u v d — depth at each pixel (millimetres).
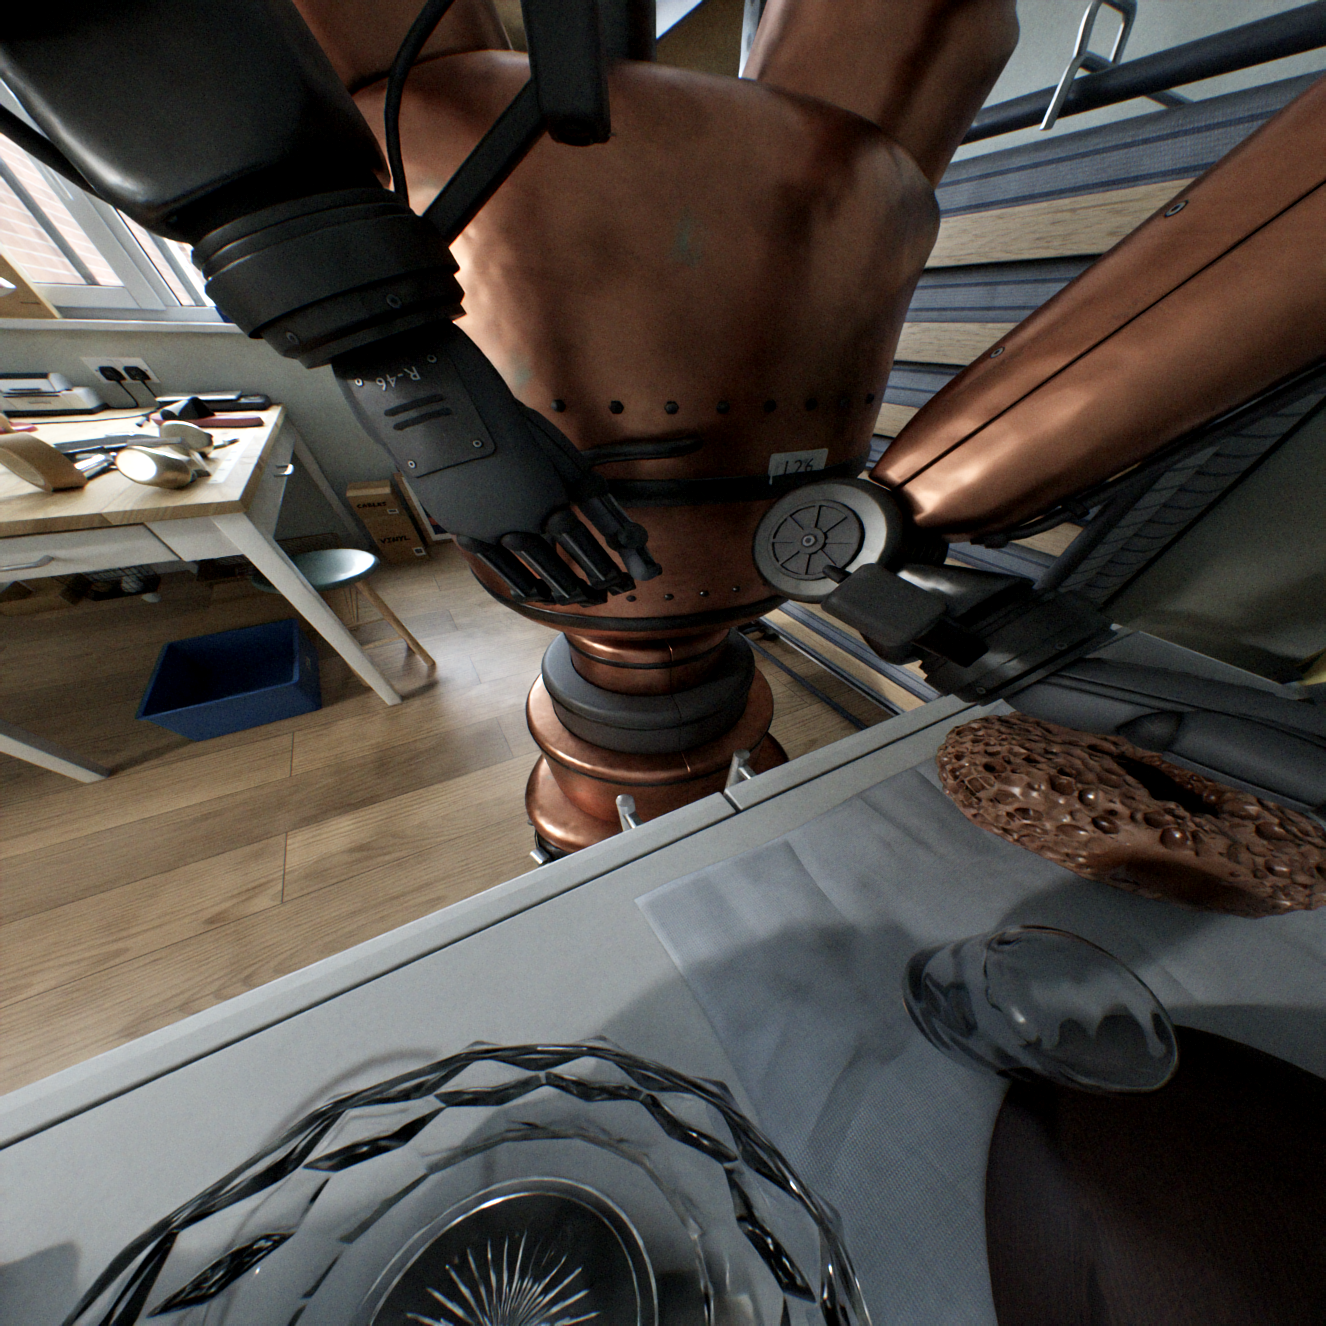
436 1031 166
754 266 196
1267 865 171
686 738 599
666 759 606
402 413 139
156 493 792
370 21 170
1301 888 169
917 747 287
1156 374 120
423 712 1267
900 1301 121
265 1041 163
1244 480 583
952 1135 147
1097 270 125
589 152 166
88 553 754
